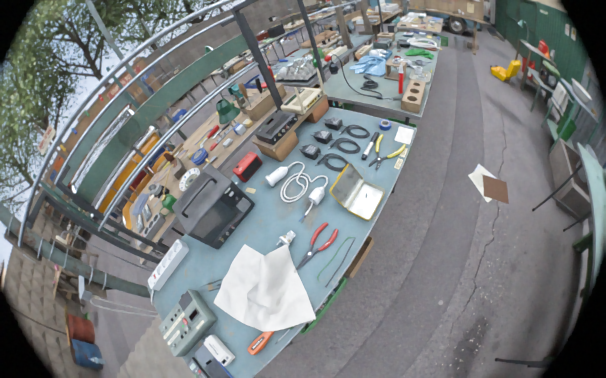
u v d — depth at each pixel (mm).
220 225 540
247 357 335
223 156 863
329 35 1561
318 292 409
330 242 469
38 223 1213
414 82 693
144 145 1199
